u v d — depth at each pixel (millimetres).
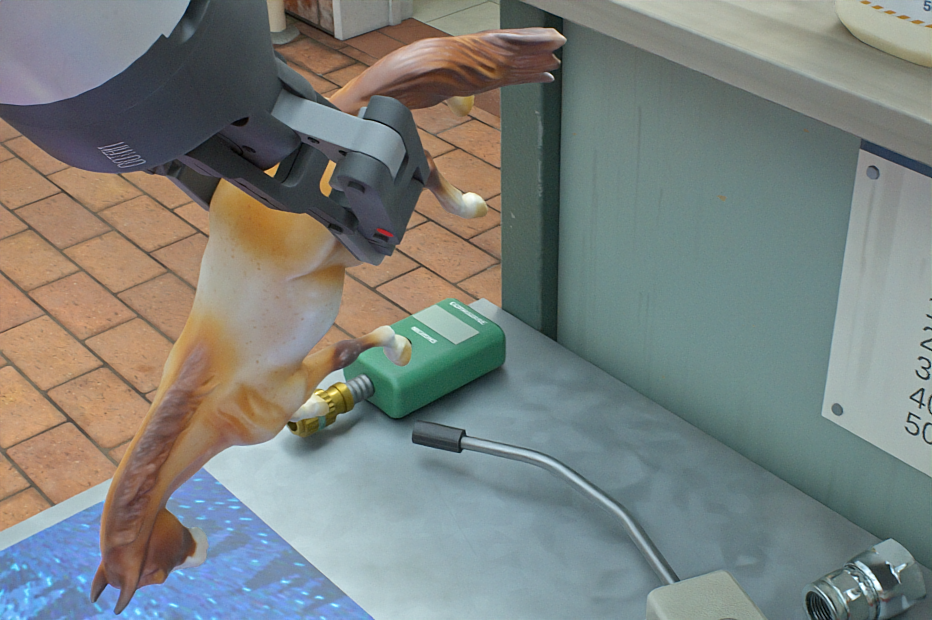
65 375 2436
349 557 809
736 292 854
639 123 864
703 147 830
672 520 829
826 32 652
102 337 2530
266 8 377
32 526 834
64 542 819
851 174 755
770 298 834
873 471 822
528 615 769
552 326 1001
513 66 513
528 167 935
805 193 784
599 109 886
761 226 818
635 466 870
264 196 423
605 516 833
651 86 844
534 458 847
